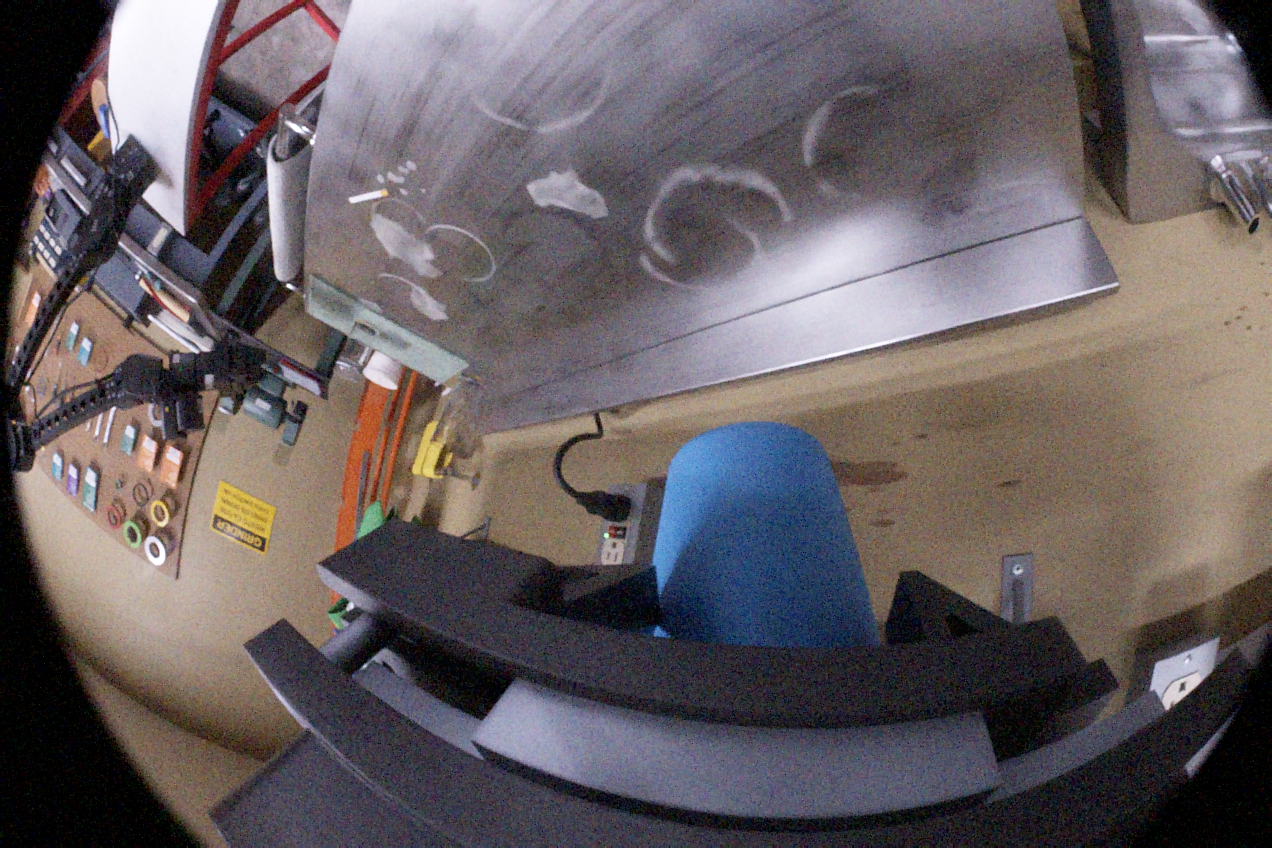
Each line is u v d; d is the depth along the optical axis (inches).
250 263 32.12
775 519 3.34
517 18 6.49
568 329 19.21
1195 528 3.22
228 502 39.66
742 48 6.85
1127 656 3.50
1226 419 3.02
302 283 57.10
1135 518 5.12
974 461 9.64
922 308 10.65
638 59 7.45
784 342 13.97
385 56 6.95
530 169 10.83
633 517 15.81
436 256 15.21
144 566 20.34
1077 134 5.30
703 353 16.67
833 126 8.12
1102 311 7.61
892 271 11.91
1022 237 8.73
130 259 16.54
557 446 25.93
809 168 9.42
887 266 11.88
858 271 12.42
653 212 11.89
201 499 35.28
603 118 9.06
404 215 12.98
